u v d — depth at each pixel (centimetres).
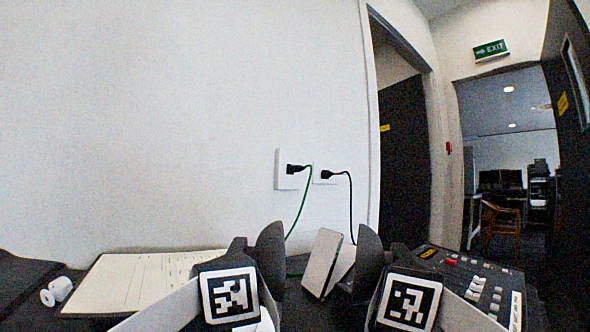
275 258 7.4
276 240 7.9
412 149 167.0
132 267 25.6
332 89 72.4
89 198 30.8
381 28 110.4
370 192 81.5
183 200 43.6
